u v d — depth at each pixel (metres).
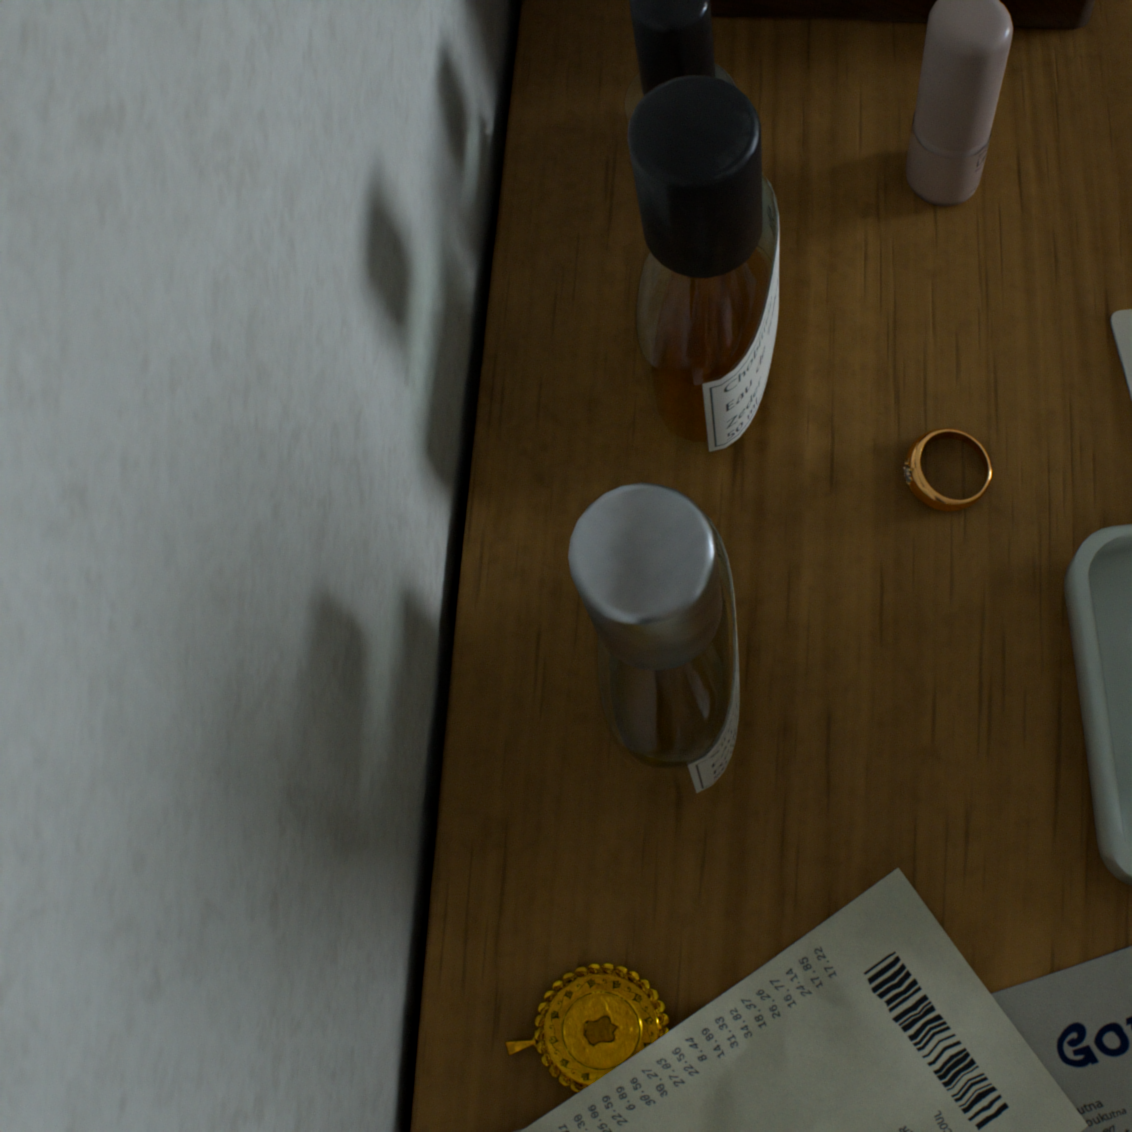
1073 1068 0.330
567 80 0.418
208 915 0.227
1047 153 0.394
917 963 0.342
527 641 0.375
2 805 0.162
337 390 0.285
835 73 0.408
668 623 0.263
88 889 0.184
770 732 0.362
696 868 0.355
